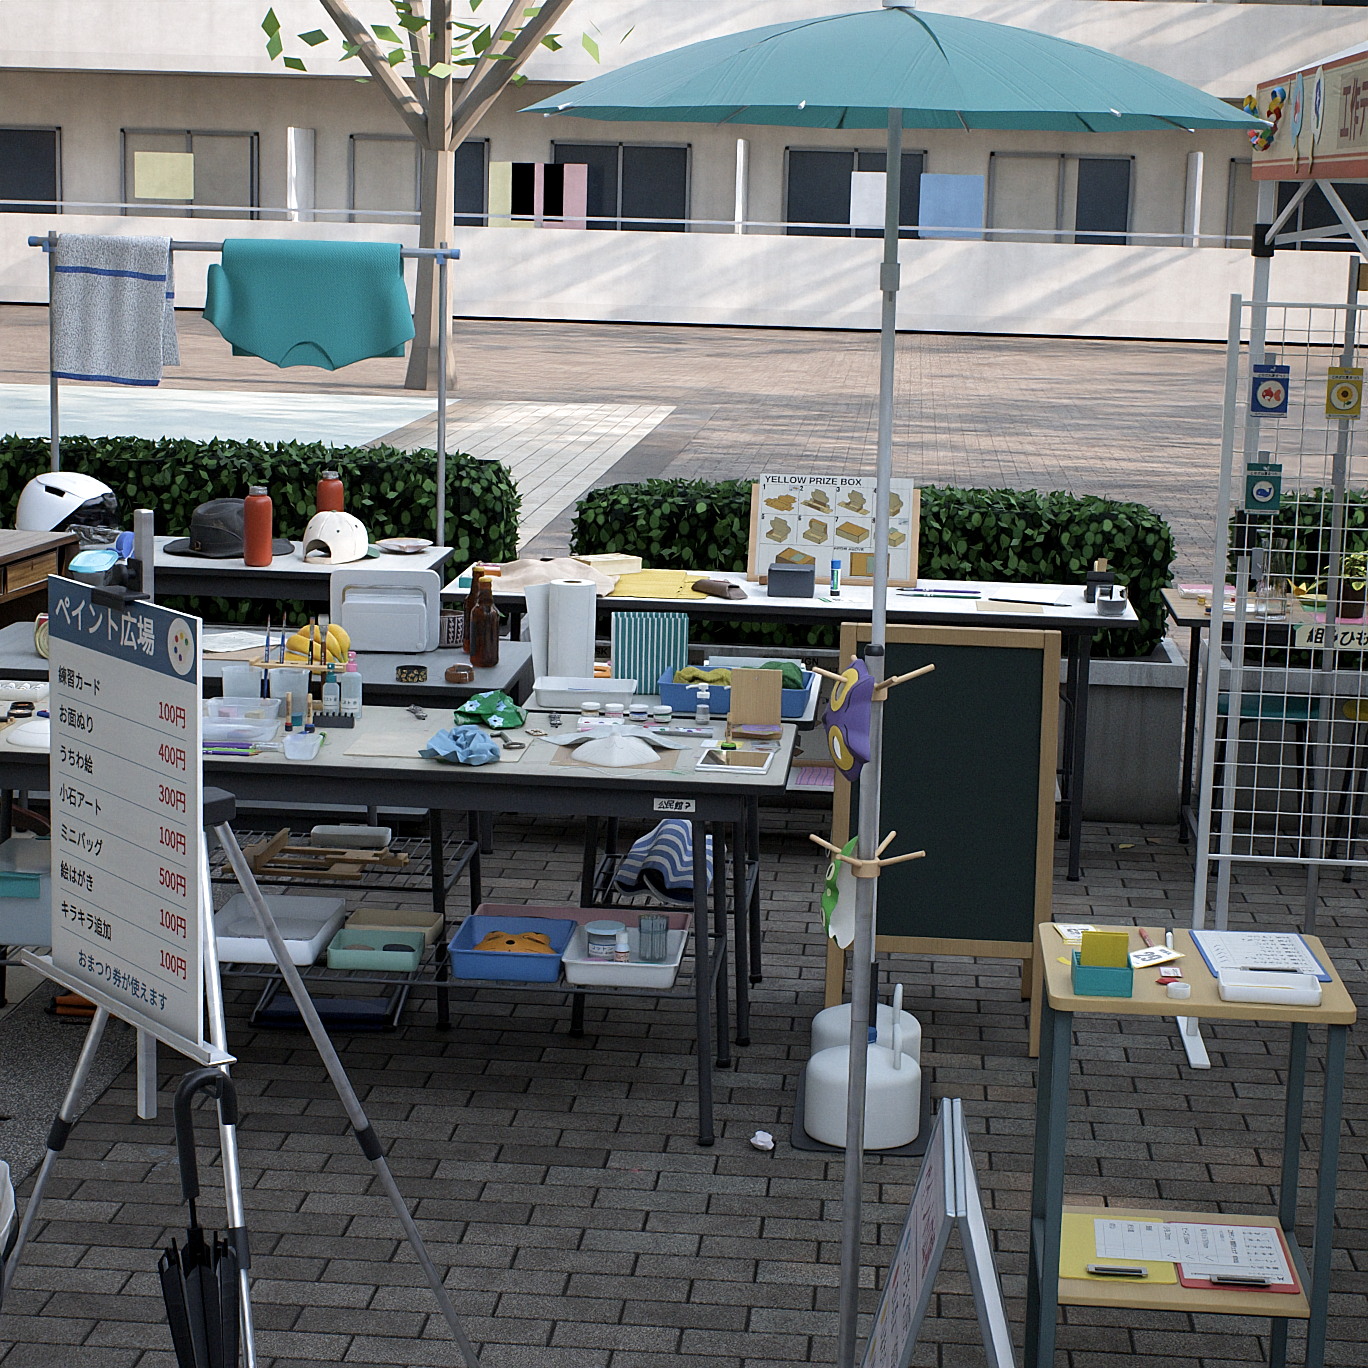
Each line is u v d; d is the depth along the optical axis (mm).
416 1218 4844
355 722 5537
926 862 5875
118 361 7845
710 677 5785
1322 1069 5820
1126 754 8004
